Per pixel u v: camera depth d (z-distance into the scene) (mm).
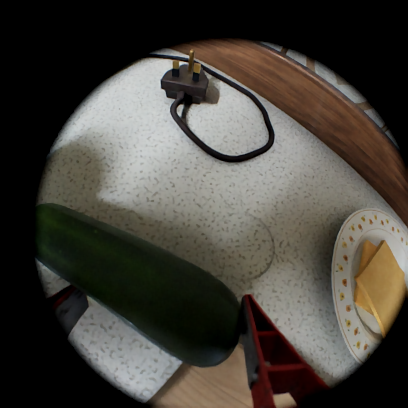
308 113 194
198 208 143
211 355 66
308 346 128
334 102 165
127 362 98
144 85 175
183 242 132
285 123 205
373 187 209
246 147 176
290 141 196
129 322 73
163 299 71
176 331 67
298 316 134
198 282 79
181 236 133
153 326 69
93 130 143
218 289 80
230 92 201
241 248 141
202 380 89
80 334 96
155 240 127
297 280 143
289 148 191
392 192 193
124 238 87
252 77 197
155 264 80
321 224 168
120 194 131
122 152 143
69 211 88
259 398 50
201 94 165
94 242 79
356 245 150
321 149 206
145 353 103
